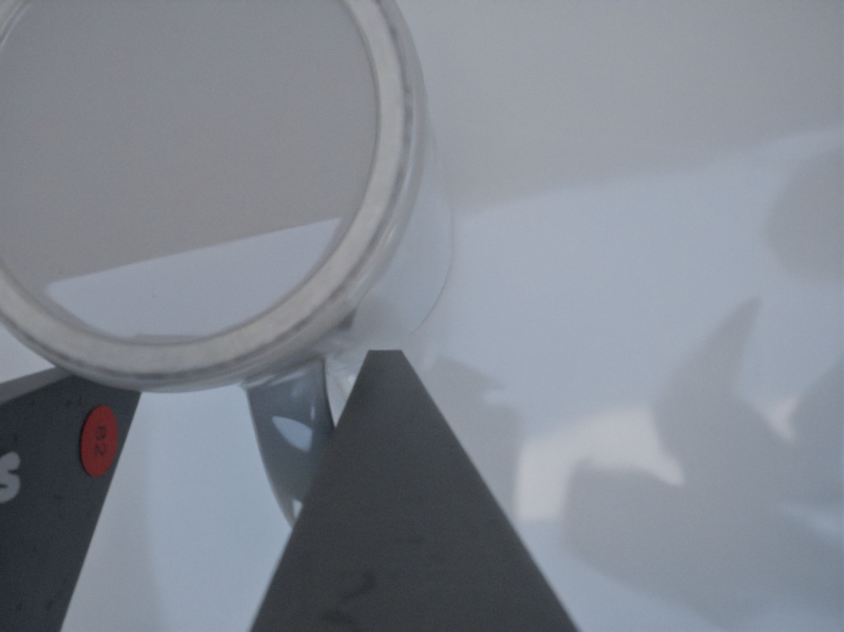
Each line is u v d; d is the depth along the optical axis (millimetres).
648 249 176
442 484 51
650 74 180
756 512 166
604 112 181
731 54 178
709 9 180
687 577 166
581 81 182
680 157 177
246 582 181
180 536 185
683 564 167
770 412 168
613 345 174
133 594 185
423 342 181
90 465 102
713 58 178
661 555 168
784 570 164
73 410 98
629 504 170
